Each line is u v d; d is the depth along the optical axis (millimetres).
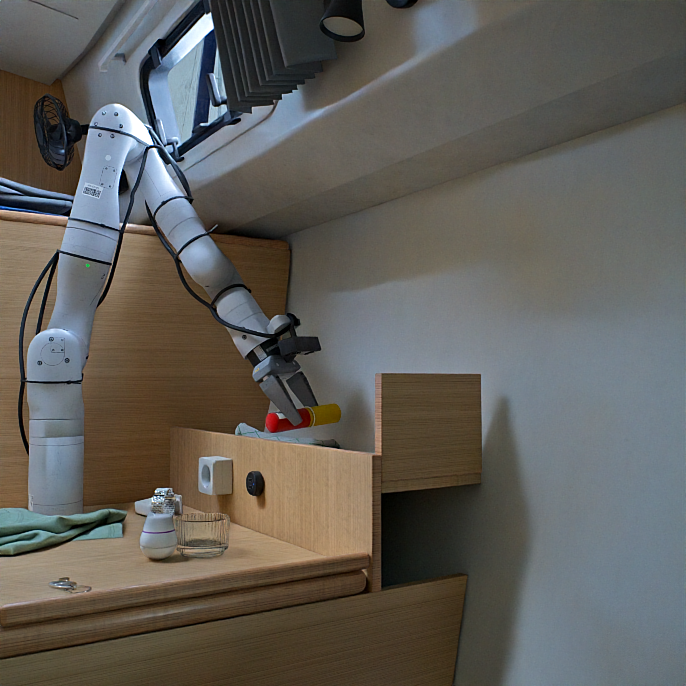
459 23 860
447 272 1288
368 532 997
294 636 927
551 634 945
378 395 1013
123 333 1546
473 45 865
